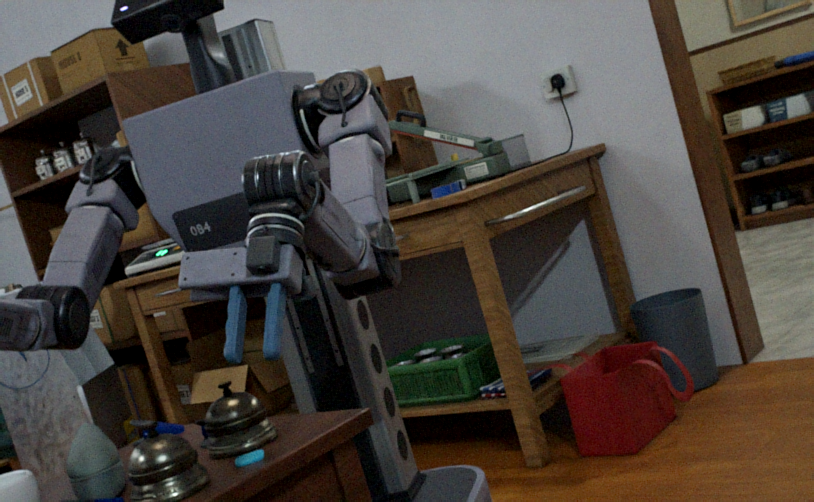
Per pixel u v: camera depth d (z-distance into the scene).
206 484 1.258
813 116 5.203
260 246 1.095
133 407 4.436
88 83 3.960
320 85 1.660
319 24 3.769
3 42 5.012
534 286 3.494
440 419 3.503
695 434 2.611
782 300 3.759
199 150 1.673
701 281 3.120
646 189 3.151
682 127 3.021
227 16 4.043
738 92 5.727
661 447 2.589
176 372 4.191
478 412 3.448
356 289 1.438
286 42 3.890
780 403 2.654
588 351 3.099
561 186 3.007
